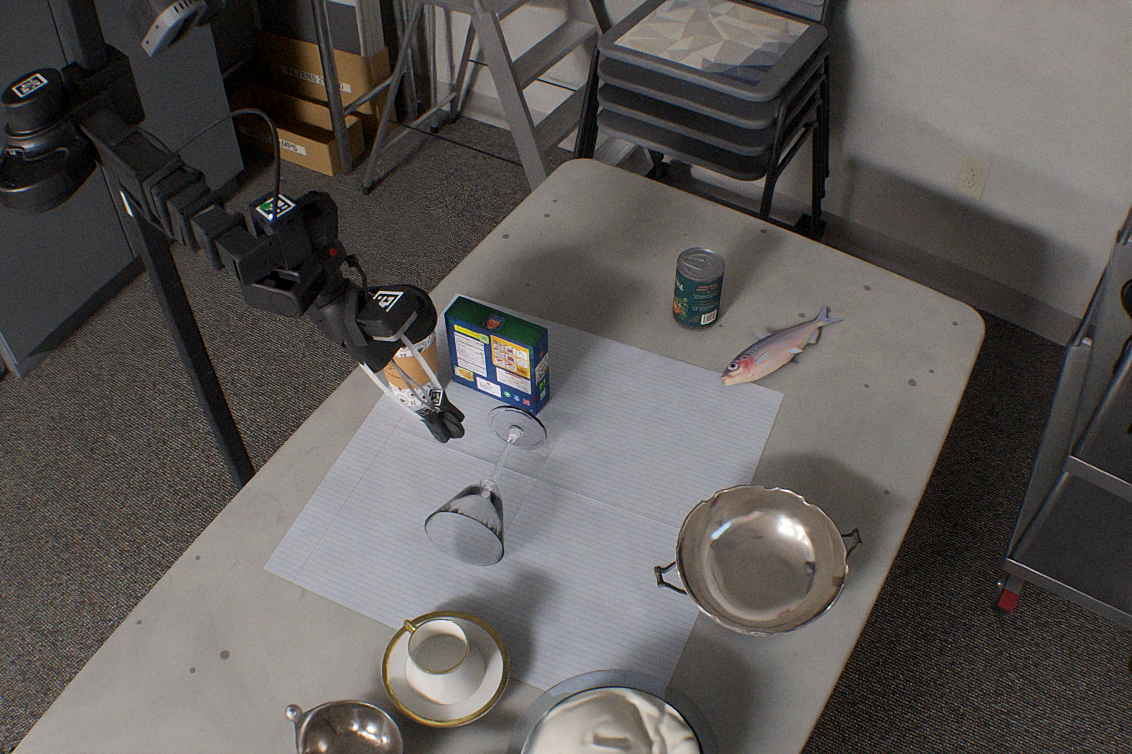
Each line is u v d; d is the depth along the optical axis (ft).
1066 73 6.260
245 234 3.001
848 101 7.568
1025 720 5.691
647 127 6.771
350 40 9.069
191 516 6.837
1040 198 7.114
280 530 3.903
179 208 3.077
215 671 3.482
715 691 3.439
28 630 6.166
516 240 5.028
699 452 4.139
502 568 3.788
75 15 3.294
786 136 6.480
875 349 4.518
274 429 7.360
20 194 3.234
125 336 8.046
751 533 3.832
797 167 8.321
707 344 4.543
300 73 9.742
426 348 4.065
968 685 5.892
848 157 7.949
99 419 7.438
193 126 8.205
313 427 4.250
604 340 4.561
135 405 7.531
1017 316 7.993
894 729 5.729
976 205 7.527
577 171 5.406
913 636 6.154
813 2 6.691
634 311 4.685
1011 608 5.863
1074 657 5.959
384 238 8.774
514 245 5.003
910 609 6.288
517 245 5.002
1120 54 5.881
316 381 7.671
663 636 3.588
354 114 9.752
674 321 4.641
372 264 8.548
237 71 10.344
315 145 9.200
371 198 9.163
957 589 6.370
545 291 4.780
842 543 3.587
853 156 7.913
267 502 3.992
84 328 8.127
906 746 5.647
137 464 7.143
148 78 7.472
